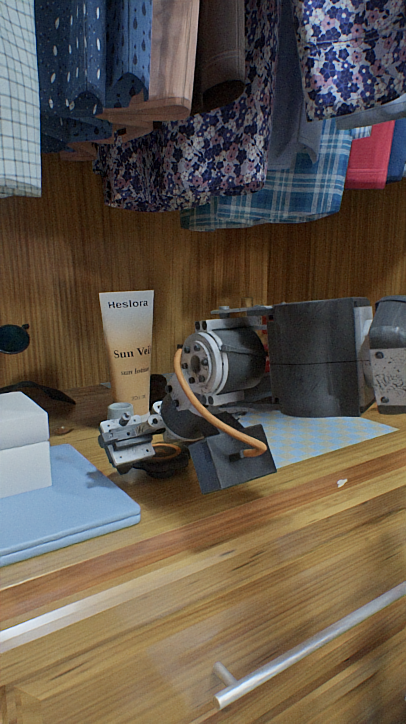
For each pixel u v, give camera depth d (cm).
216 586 46.7
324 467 58.4
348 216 96.5
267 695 53.8
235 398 44.0
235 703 51.8
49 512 45.0
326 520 54.5
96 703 41.3
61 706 39.5
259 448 40.3
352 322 36.4
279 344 39.9
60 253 89.2
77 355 94.2
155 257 100.0
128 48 44.6
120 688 42.5
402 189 86.6
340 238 98.7
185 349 43.0
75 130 63.9
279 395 40.5
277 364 40.3
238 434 40.5
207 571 45.8
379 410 36.2
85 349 94.9
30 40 43.7
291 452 62.7
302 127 58.7
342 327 36.8
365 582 61.0
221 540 48.1
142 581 42.5
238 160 56.9
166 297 103.0
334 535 56.8
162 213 99.3
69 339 92.8
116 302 65.4
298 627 55.0
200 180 60.5
